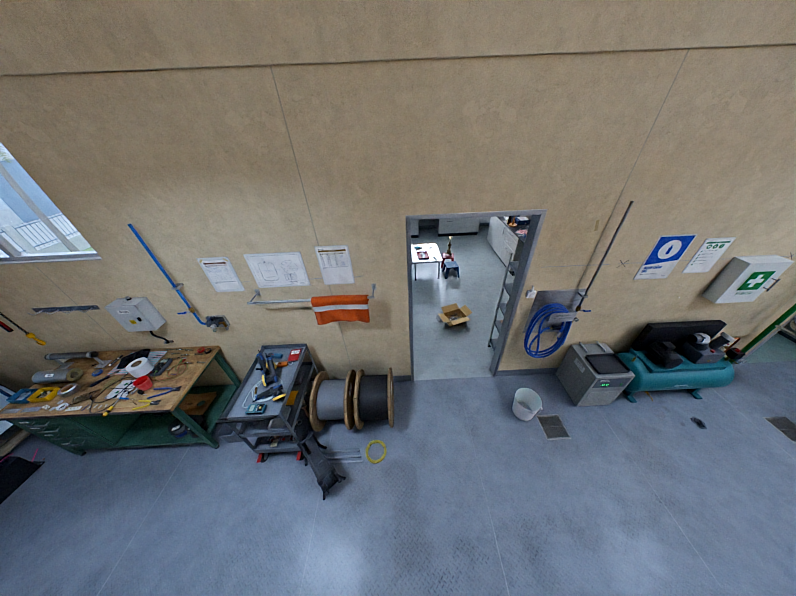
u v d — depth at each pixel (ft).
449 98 4.772
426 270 17.462
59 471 7.979
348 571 6.006
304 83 4.565
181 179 5.447
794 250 7.130
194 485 7.544
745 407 8.890
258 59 4.300
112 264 6.613
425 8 4.014
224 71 4.428
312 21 4.054
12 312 7.440
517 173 5.623
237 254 6.571
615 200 6.074
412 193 5.801
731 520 6.505
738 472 7.341
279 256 6.635
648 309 8.323
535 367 10.034
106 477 7.796
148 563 6.232
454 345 11.734
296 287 7.271
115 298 7.272
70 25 3.984
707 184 5.924
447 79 4.604
